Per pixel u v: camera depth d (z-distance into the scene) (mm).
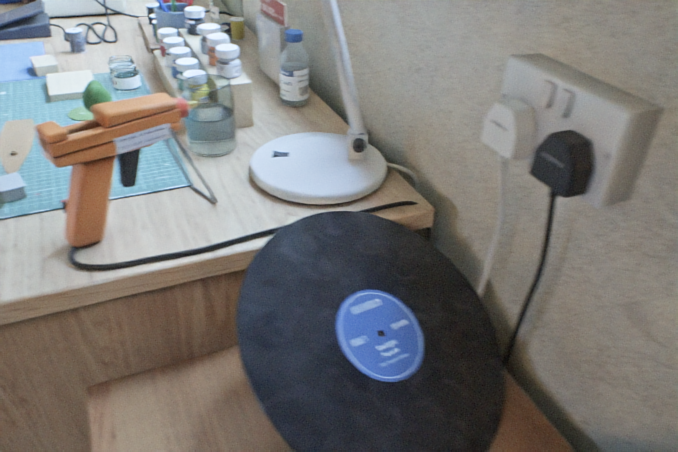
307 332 542
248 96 841
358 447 501
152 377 615
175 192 703
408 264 642
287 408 494
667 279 472
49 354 619
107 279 564
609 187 469
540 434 572
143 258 583
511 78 542
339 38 656
